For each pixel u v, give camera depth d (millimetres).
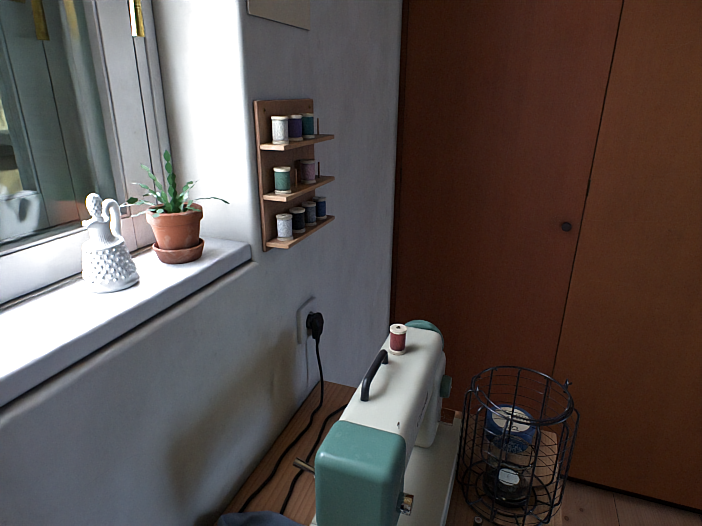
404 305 1734
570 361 1584
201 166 766
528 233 1491
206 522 749
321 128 970
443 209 1562
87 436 503
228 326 736
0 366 432
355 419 606
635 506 1696
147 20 693
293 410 1023
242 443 827
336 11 965
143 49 698
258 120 726
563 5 1260
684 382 1477
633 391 1543
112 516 553
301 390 1051
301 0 812
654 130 1283
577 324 1534
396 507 561
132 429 566
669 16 1190
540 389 1656
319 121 956
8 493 427
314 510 792
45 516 467
